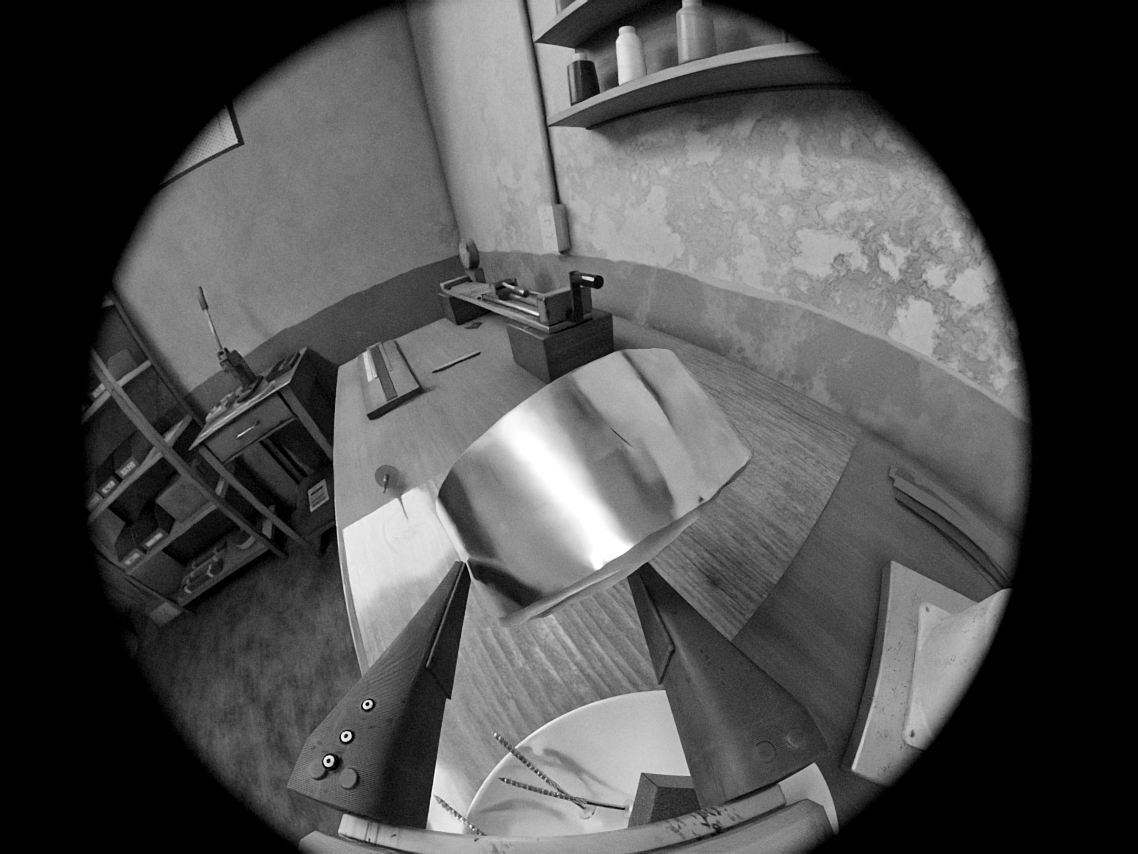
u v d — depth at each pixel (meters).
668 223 0.454
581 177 0.536
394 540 0.316
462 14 0.360
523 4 0.264
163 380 0.702
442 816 0.122
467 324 0.801
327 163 0.744
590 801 0.116
